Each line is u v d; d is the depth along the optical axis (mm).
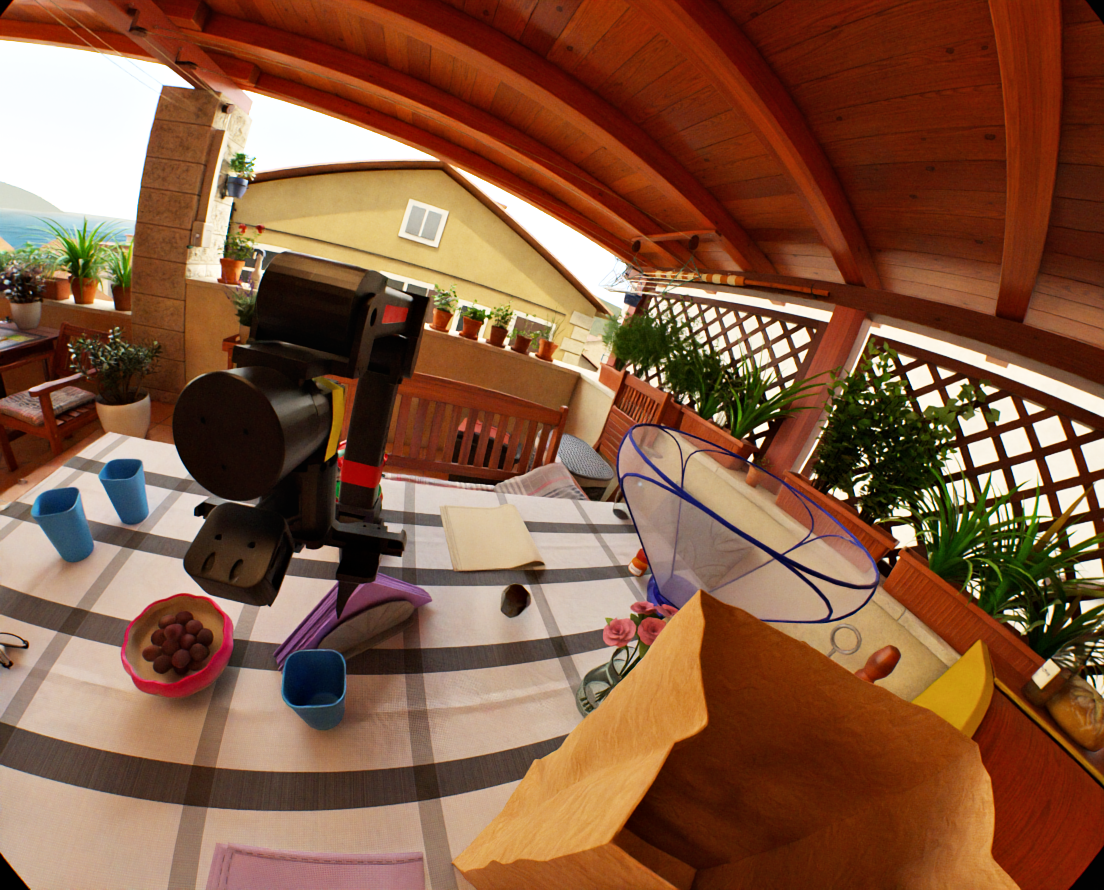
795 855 126
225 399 104
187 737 163
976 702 259
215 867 87
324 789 194
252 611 324
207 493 442
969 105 242
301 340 164
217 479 110
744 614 171
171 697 167
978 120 251
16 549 148
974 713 246
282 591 374
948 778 79
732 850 169
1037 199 228
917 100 322
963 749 82
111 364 849
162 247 1154
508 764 289
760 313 1505
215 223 1402
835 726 135
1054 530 335
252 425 111
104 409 917
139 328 1273
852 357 1075
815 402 1174
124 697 149
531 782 263
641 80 745
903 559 688
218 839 107
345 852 151
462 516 708
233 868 94
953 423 689
